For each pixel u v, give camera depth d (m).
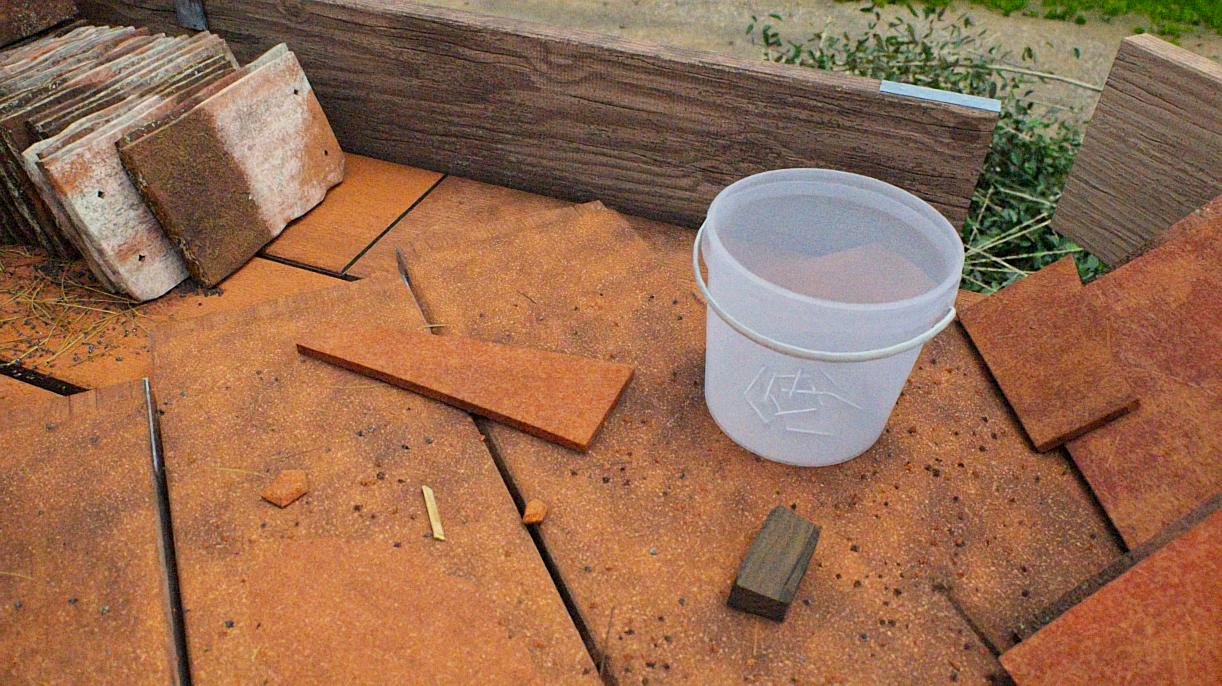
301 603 0.550
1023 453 0.675
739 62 0.880
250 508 0.610
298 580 0.564
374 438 0.665
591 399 0.689
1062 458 0.673
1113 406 0.653
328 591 0.557
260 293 0.871
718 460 0.659
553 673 0.524
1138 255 0.754
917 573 0.585
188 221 0.842
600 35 0.926
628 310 0.795
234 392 0.696
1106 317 0.713
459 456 0.654
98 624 0.537
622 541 0.600
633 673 0.526
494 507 0.619
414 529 0.602
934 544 0.607
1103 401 0.660
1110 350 0.688
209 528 0.596
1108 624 0.500
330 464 0.643
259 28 1.045
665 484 0.640
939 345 0.772
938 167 0.853
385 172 1.065
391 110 1.048
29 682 0.507
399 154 1.084
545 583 0.572
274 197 0.935
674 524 0.612
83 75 0.898
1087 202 0.951
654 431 0.681
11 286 0.866
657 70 0.898
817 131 0.875
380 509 0.614
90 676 0.511
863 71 3.268
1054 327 0.723
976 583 0.583
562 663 0.530
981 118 0.811
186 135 0.842
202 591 0.558
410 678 0.513
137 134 0.814
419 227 0.973
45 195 0.801
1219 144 0.806
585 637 0.568
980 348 0.754
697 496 0.632
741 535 0.607
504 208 1.009
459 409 0.692
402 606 0.550
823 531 0.613
